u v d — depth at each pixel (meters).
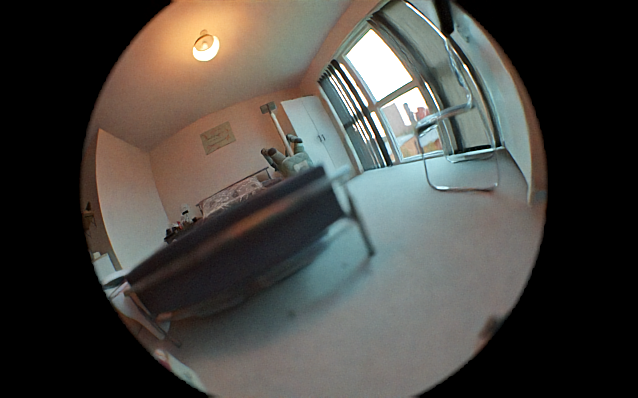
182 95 1.118
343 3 0.638
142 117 0.747
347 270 0.595
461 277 0.218
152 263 0.241
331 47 1.455
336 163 2.377
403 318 0.241
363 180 2.041
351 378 0.104
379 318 0.288
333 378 0.117
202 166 1.958
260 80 1.922
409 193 0.970
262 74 1.787
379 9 0.565
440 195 0.693
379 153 2.028
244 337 0.325
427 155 1.429
